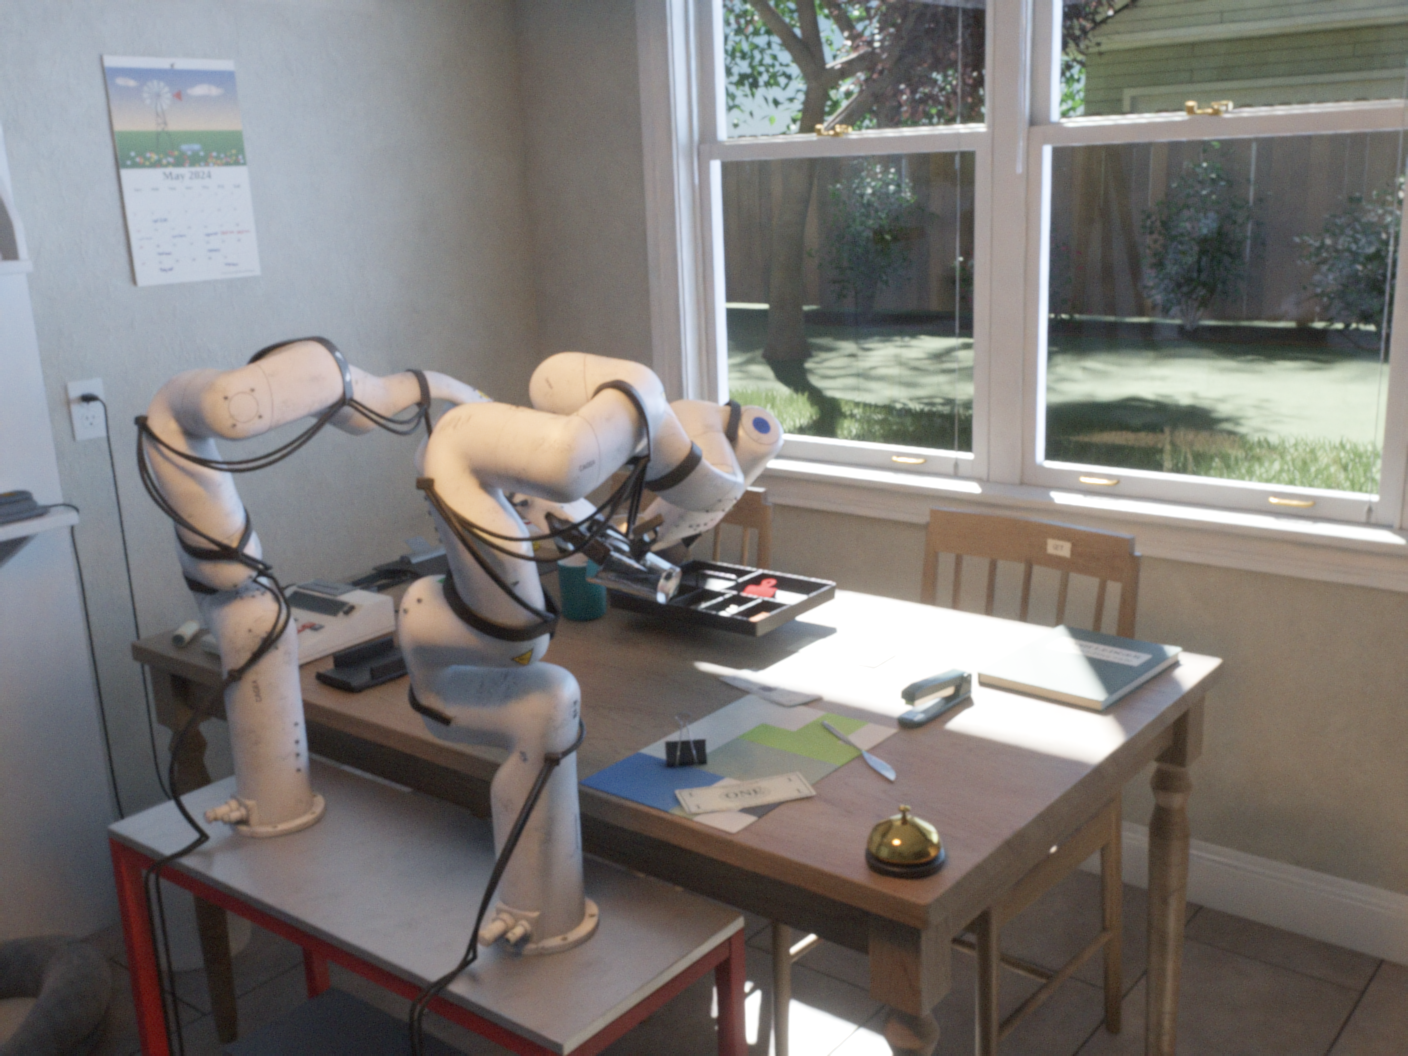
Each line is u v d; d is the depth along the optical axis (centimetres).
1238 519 260.1
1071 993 255.4
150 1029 196.6
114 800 289.7
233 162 291.5
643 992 148.0
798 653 214.4
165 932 180.9
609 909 163.3
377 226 322.4
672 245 330.5
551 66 342.9
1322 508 258.4
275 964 275.7
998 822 157.8
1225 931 273.5
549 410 146.4
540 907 154.6
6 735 270.5
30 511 246.9
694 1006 256.0
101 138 270.1
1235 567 262.7
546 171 351.6
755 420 172.7
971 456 302.4
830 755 176.9
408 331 333.1
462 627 144.3
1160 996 215.5
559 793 152.5
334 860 177.8
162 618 292.8
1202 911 280.9
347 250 316.8
